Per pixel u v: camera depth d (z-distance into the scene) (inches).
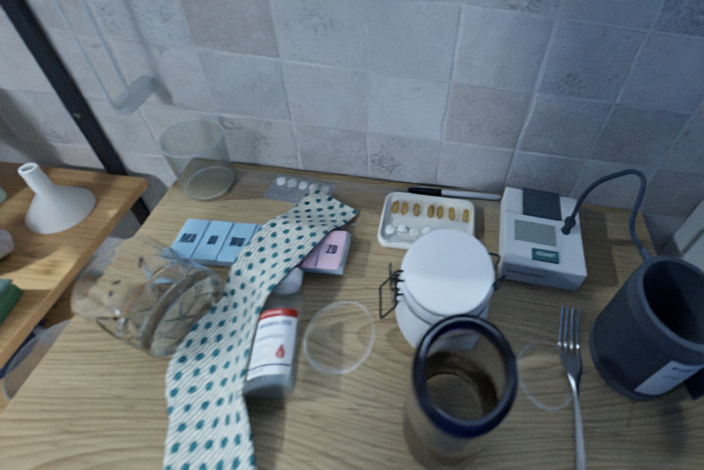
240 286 18.25
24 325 18.33
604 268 21.98
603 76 19.27
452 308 15.02
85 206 22.52
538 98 20.28
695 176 23.38
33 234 21.41
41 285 19.60
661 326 14.35
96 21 18.66
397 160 23.68
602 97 20.07
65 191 21.99
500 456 15.36
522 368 17.74
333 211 22.21
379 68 19.58
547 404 16.84
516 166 23.53
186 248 18.89
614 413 16.90
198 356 16.35
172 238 20.18
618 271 21.95
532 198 22.92
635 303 15.23
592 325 19.17
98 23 18.75
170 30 18.75
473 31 18.05
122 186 24.24
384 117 21.57
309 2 17.53
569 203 22.98
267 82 20.43
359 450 14.97
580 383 17.59
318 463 14.56
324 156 23.74
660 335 14.33
